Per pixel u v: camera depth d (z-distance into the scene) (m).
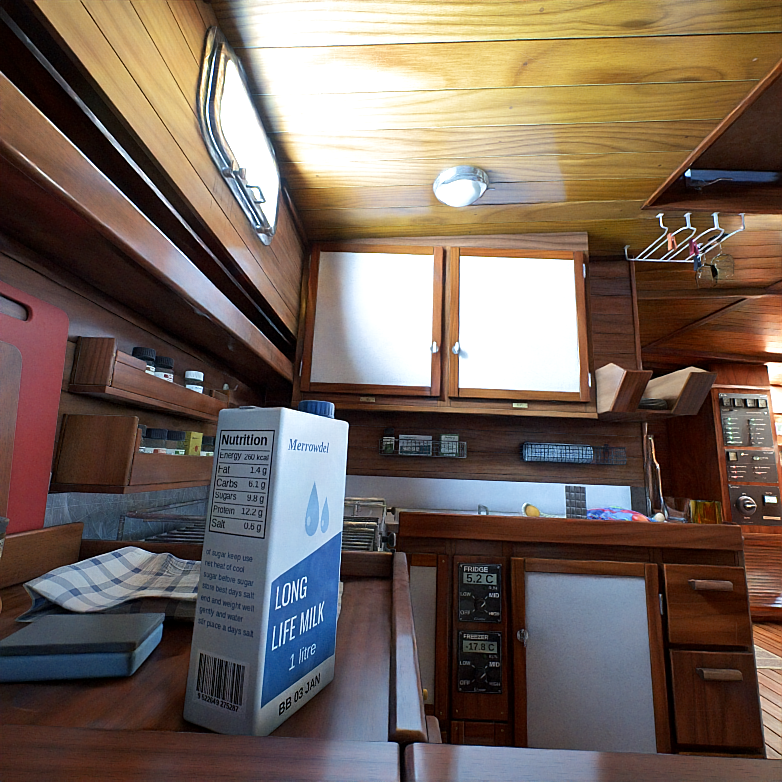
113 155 0.645
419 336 1.552
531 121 1.106
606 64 0.952
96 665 0.305
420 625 1.136
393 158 1.223
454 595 1.152
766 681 2.268
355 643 0.385
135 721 0.260
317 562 0.301
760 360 3.356
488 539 1.171
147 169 0.673
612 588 1.152
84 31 0.497
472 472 1.680
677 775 0.182
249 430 0.281
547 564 1.159
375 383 1.519
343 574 0.612
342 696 0.297
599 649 1.123
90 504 0.752
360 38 0.878
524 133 1.146
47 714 0.263
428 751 0.191
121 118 0.574
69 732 0.194
